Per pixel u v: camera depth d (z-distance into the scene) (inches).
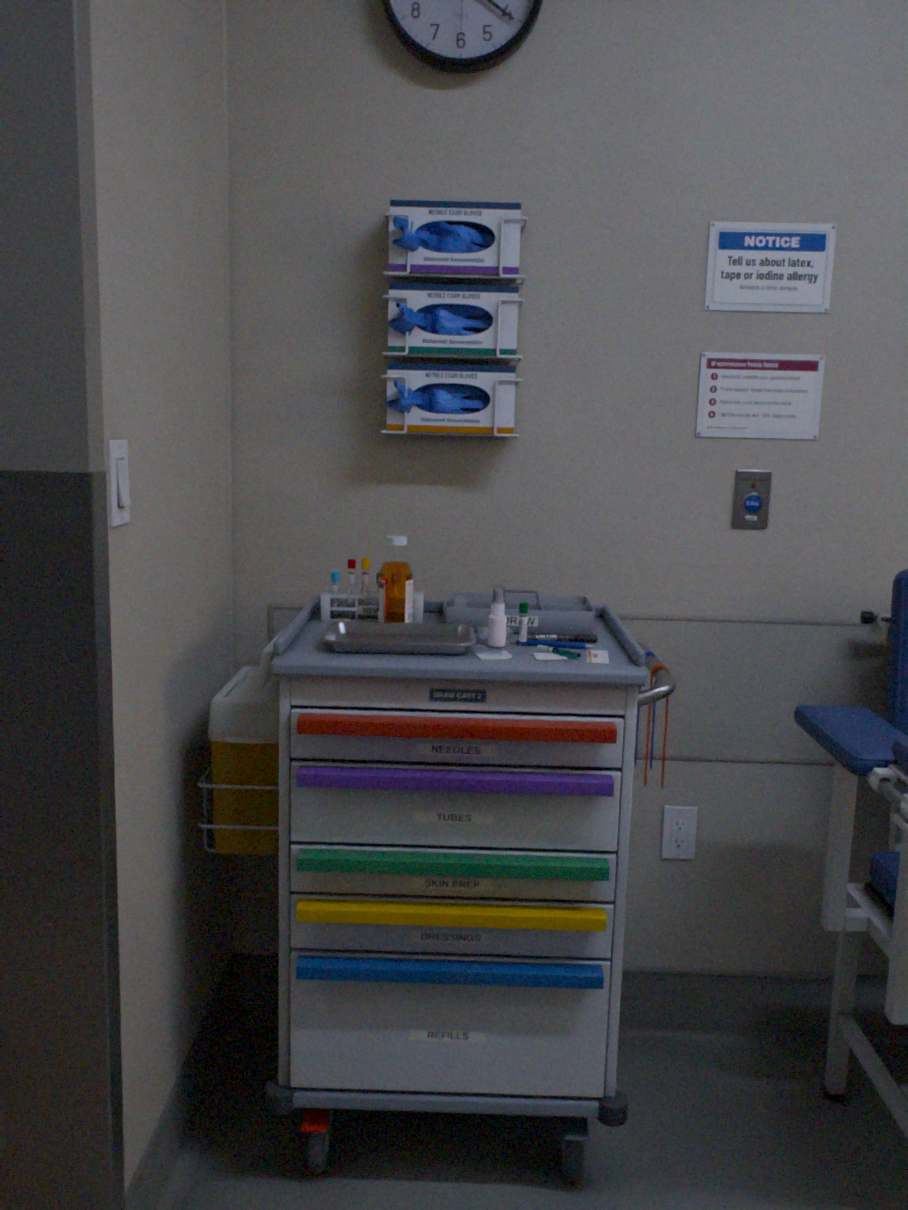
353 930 67.39
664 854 87.83
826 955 89.36
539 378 81.66
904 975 63.35
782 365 81.11
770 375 81.25
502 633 69.65
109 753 55.32
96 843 54.79
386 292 80.74
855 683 85.31
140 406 60.51
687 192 79.22
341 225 79.97
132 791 61.10
